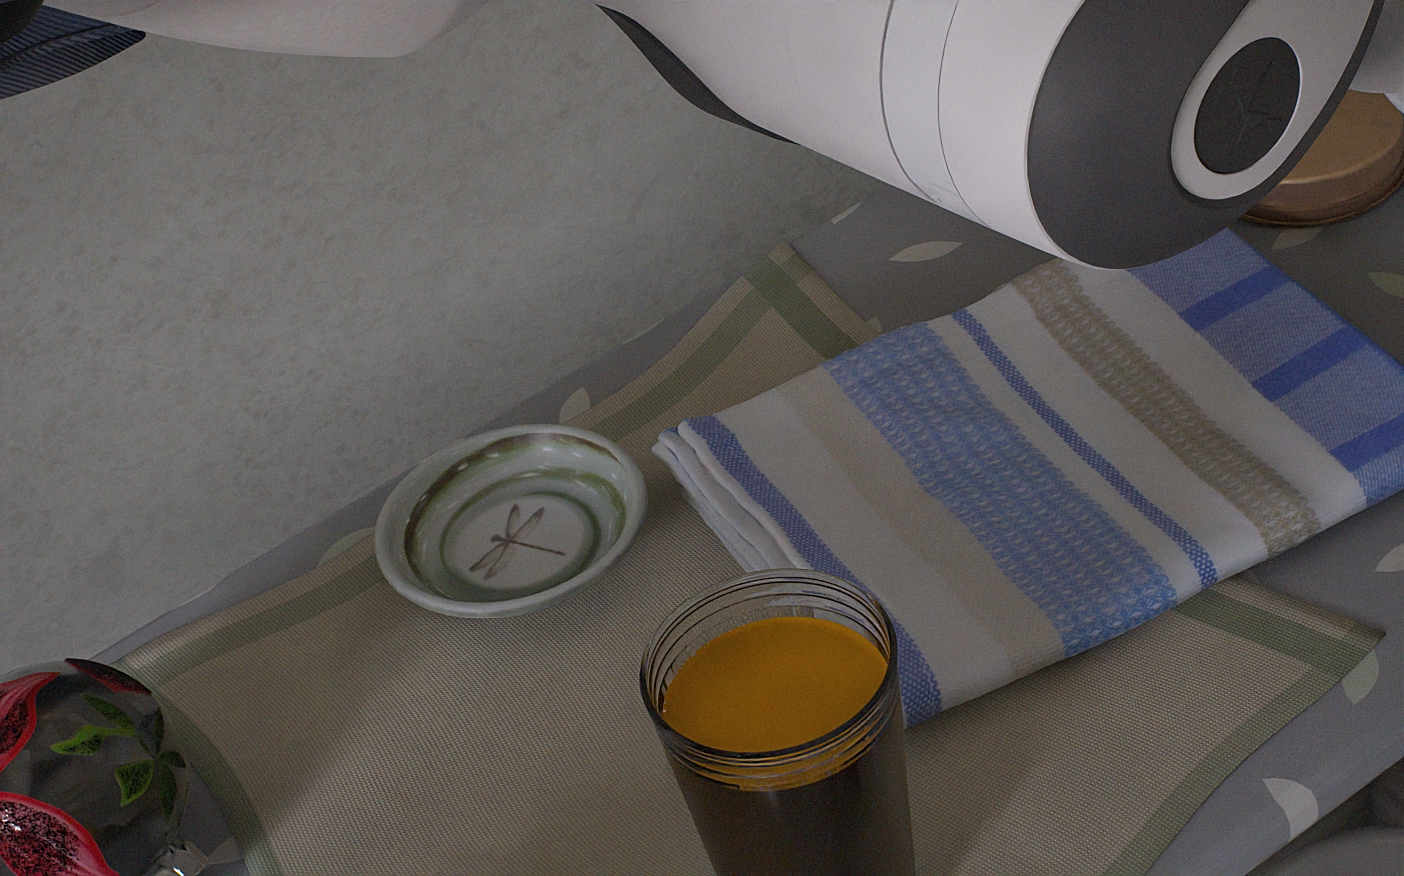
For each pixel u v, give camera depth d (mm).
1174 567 904
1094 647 904
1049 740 877
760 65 678
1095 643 895
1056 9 605
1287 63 623
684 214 1279
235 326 1160
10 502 1135
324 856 896
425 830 897
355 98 1142
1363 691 870
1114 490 939
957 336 1006
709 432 977
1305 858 1619
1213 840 836
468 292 1225
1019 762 873
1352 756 853
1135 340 991
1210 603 909
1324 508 917
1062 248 636
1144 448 953
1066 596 900
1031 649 888
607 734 914
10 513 1137
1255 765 855
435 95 1165
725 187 1287
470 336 1238
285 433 1202
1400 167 1056
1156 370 979
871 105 649
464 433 1262
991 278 1060
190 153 1108
